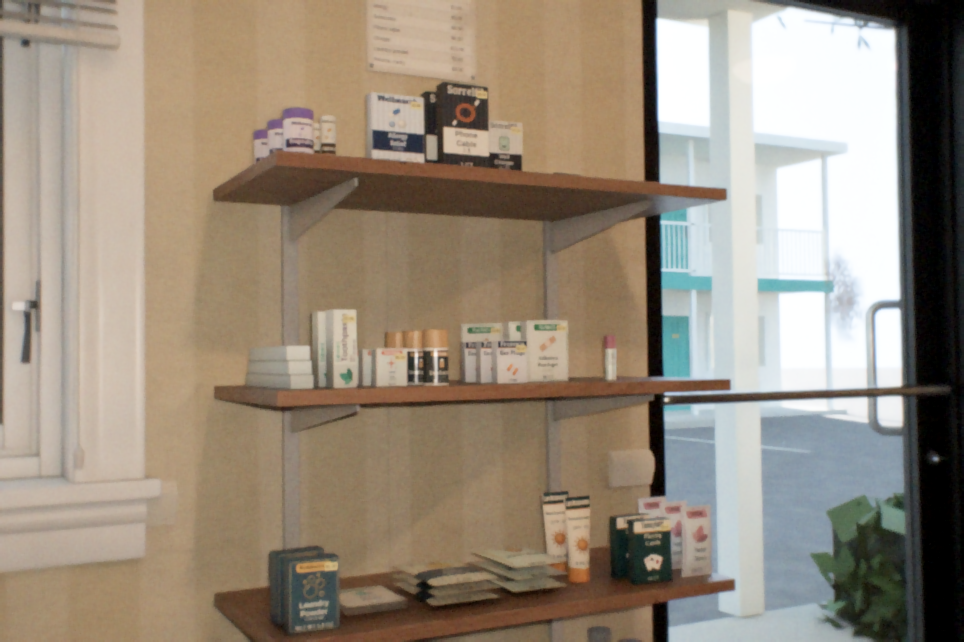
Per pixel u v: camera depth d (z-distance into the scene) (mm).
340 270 1620
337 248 1619
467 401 1717
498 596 1421
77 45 1374
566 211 1665
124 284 1453
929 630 2373
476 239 1736
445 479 1693
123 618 1452
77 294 1425
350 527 1614
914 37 2419
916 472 2381
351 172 1292
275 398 1235
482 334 1641
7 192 1526
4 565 1369
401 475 1657
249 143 1559
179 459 1495
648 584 1514
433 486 1683
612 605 1444
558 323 1522
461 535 1704
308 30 1610
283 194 1459
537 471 1776
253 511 1543
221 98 1542
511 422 1756
